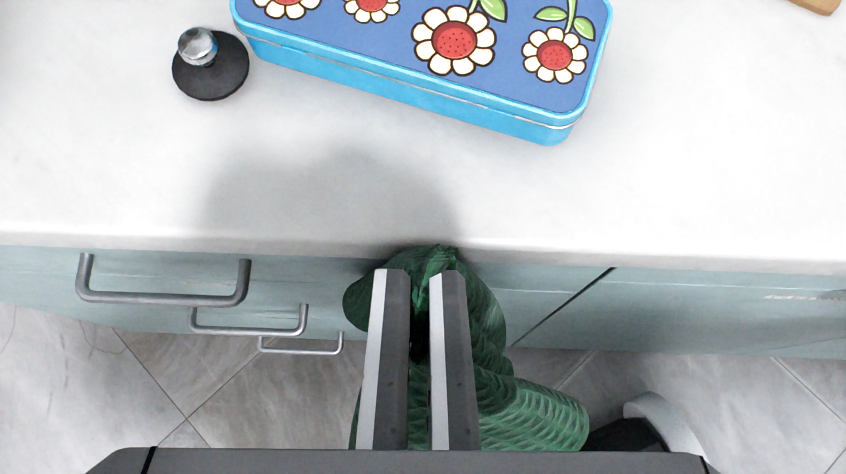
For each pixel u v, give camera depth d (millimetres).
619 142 334
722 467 1121
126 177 332
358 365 1174
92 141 338
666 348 999
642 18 353
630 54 347
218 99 337
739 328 735
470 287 210
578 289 536
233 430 1146
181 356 1182
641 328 771
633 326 756
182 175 332
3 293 699
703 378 1160
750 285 490
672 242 320
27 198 330
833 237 319
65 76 348
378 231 323
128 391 1167
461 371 121
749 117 337
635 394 1155
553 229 322
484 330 267
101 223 326
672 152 332
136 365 1179
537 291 555
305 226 324
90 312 840
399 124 338
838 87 341
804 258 320
